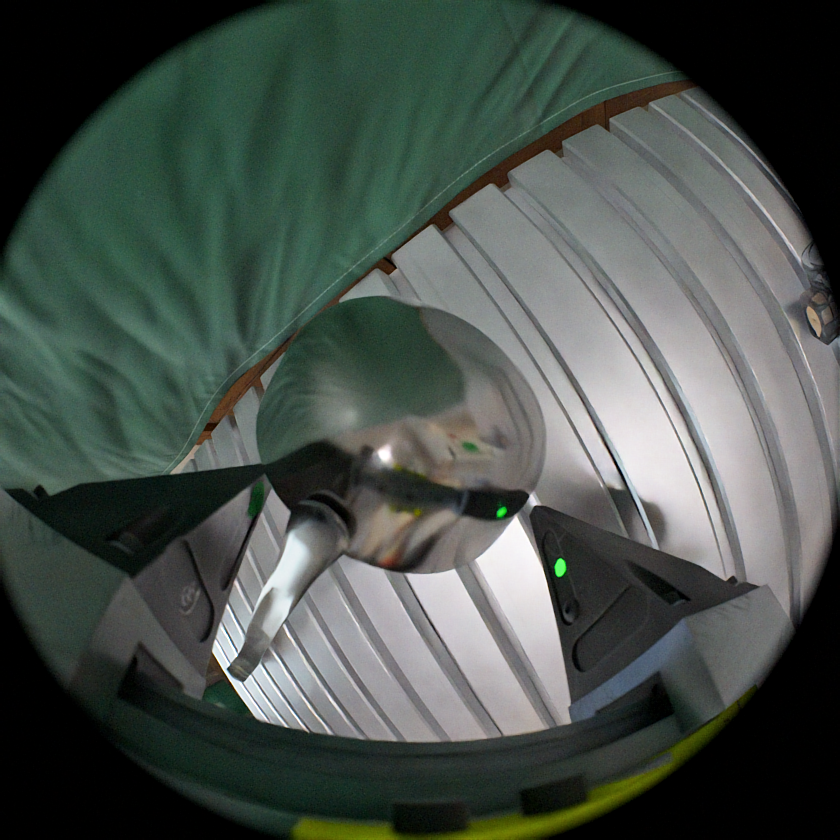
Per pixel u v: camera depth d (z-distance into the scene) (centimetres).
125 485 5.1
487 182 34.8
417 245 14.3
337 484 6.2
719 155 7.0
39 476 12.4
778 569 6.7
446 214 37.8
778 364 7.2
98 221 5.6
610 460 11.9
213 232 9.1
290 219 10.5
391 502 6.0
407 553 6.7
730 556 8.9
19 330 5.9
